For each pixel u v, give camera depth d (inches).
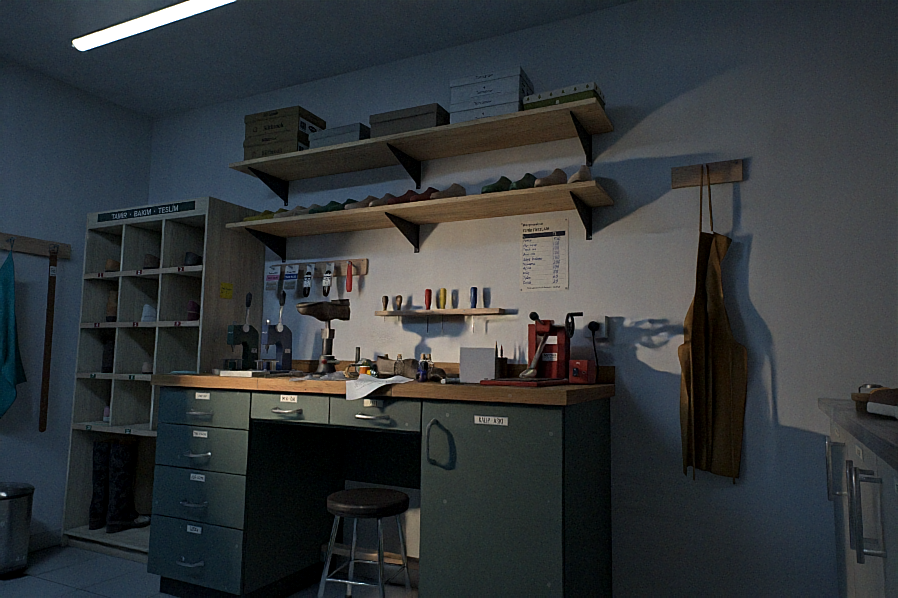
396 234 112.78
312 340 119.50
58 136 127.97
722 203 87.73
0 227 117.97
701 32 91.28
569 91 90.29
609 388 88.50
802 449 80.63
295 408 88.60
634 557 88.82
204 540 94.28
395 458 106.57
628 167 94.32
